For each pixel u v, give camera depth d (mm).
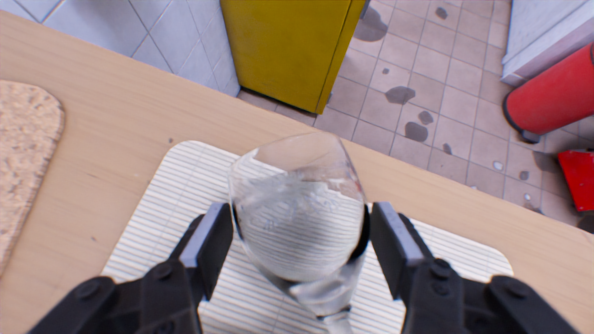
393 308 146
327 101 1010
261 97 1184
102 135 159
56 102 157
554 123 1152
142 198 148
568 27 1070
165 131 164
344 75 1269
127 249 140
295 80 957
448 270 71
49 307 131
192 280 78
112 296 68
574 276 167
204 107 172
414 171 175
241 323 136
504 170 1218
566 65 1033
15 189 141
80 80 167
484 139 1255
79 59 171
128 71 173
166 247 142
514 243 169
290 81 974
